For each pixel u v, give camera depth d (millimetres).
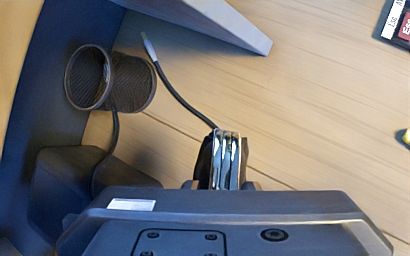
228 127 433
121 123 495
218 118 438
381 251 111
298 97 401
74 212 366
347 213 109
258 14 420
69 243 105
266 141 415
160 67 464
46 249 536
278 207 114
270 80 414
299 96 401
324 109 390
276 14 412
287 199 121
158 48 473
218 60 439
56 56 419
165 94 467
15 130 401
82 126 518
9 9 113
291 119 404
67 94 409
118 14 488
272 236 98
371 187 369
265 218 107
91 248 86
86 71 480
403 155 357
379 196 365
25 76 386
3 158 397
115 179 393
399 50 359
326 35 390
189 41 455
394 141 361
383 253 111
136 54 487
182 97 458
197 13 264
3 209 422
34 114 422
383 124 365
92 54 431
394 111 361
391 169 361
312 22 396
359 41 376
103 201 111
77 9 416
